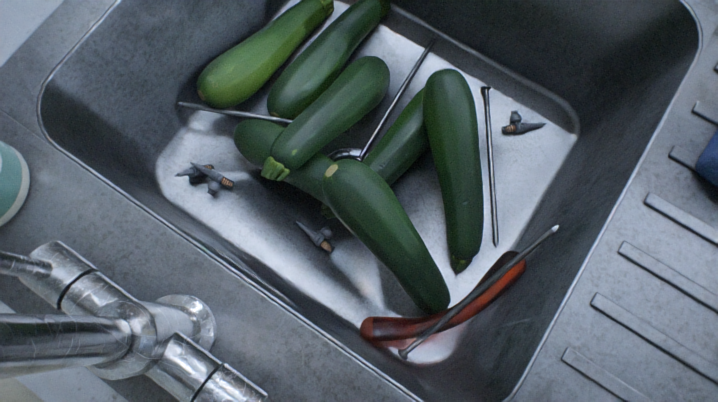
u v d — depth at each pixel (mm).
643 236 329
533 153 527
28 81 355
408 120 490
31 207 330
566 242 370
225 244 471
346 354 303
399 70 554
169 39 442
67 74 367
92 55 378
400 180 520
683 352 307
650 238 329
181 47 462
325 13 554
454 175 451
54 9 374
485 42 537
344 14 532
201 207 513
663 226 331
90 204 330
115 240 323
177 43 454
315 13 541
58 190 333
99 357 201
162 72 458
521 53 518
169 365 242
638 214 333
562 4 436
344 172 372
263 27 565
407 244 403
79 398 300
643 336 310
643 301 318
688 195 337
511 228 505
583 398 303
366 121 538
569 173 483
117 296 257
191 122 538
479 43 544
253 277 341
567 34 461
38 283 254
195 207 513
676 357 307
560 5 438
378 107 542
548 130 533
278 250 501
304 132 433
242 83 483
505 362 337
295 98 494
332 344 305
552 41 479
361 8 533
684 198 336
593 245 320
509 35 507
